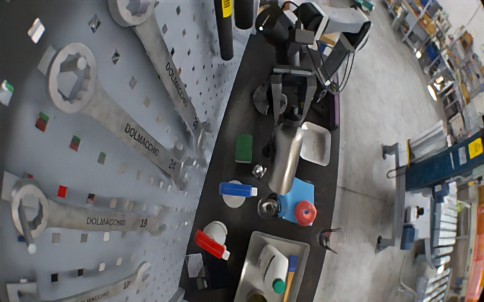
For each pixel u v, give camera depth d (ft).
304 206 1.958
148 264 0.618
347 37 1.409
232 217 2.027
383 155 5.279
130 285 0.475
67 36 0.189
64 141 0.257
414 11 5.791
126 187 0.571
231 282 1.790
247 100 2.485
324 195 2.105
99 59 0.317
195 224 1.991
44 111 0.180
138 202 0.675
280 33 1.025
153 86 0.622
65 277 0.227
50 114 0.200
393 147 4.668
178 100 0.693
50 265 0.178
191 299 1.699
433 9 7.461
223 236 1.523
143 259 0.763
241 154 2.145
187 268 1.786
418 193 3.379
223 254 1.157
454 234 2.397
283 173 1.362
